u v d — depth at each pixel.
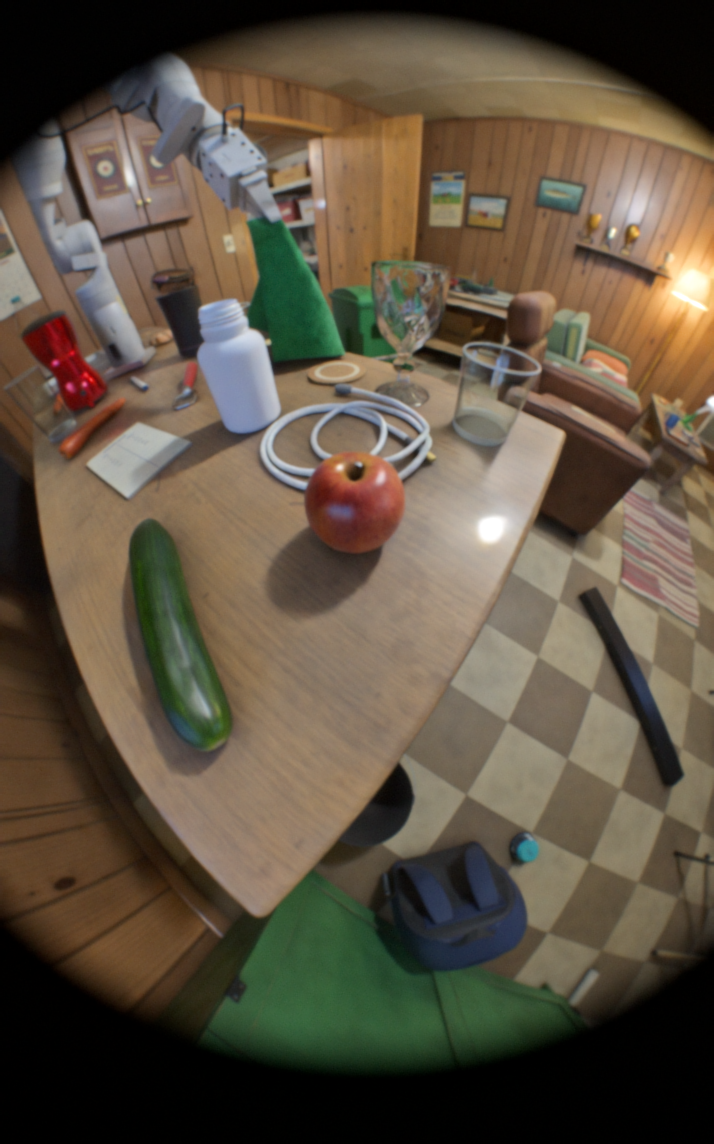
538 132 0.838
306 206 2.033
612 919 0.380
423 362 2.549
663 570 1.205
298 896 0.411
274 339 0.354
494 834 0.652
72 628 0.163
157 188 0.673
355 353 1.727
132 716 0.135
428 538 0.215
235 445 0.284
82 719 0.768
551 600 1.139
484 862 0.453
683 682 0.865
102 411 0.334
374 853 0.636
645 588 1.143
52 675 0.792
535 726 0.853
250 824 0.109
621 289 1.455
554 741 0.815
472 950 0.254
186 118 0.095
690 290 0.981
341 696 0.152
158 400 0.370
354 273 1.883
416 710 0.148
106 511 0.234
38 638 0.852
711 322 1.111
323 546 0.210
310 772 0.128
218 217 1.055
